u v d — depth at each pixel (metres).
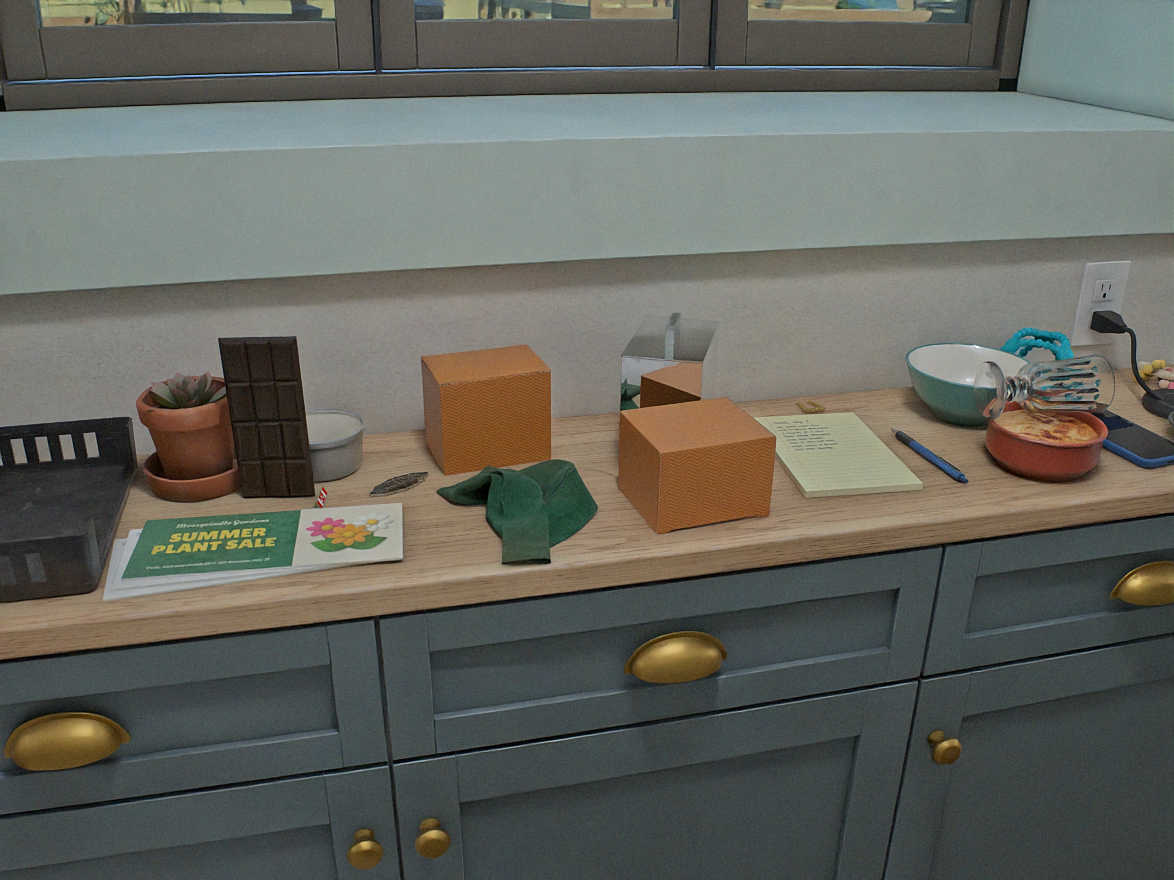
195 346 1.087
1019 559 1.045
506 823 1.032
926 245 1.248
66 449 1.097
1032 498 1.037
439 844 0.970
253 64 1.378
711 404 1.035
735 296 1.214
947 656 1.075
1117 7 1.408
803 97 1.483
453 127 1.146
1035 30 1.582
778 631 1.015
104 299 1.045
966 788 1.181
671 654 0.963
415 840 0.974
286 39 1.376
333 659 0.897
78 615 0.831
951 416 1.196
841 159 1.156
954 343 1.278
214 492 1.015
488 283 1.137
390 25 1.400
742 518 0.994
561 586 0.921
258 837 0.966
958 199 1.211
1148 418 1.231
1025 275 1.300
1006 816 1.221
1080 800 1.245
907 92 1.584
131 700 0.875
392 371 1.151
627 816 1.068
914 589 1.026
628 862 1.096
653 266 1.175
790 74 1.547
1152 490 1.055
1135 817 1.288
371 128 1.137
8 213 0.972
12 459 1.043
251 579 0.883
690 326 1.138
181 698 0.886
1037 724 1.167
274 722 0.918
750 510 0.990
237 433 0.988
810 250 1.214
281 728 0.922
